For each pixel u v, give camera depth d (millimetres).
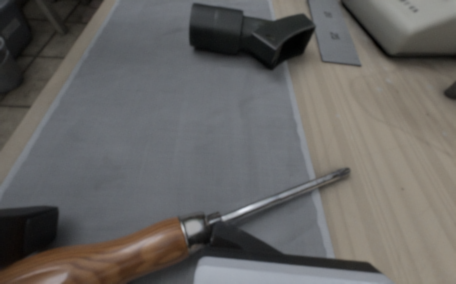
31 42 1621
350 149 179
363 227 143
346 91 219
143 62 217
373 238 140
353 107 207
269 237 134
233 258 52
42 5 1529
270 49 194
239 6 299
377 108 209
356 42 273
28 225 103
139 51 226
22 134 162
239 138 174
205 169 156
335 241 137
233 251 55
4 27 1401
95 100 185
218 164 160
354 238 139
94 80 198
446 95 226
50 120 170
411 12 235
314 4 312
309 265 52
